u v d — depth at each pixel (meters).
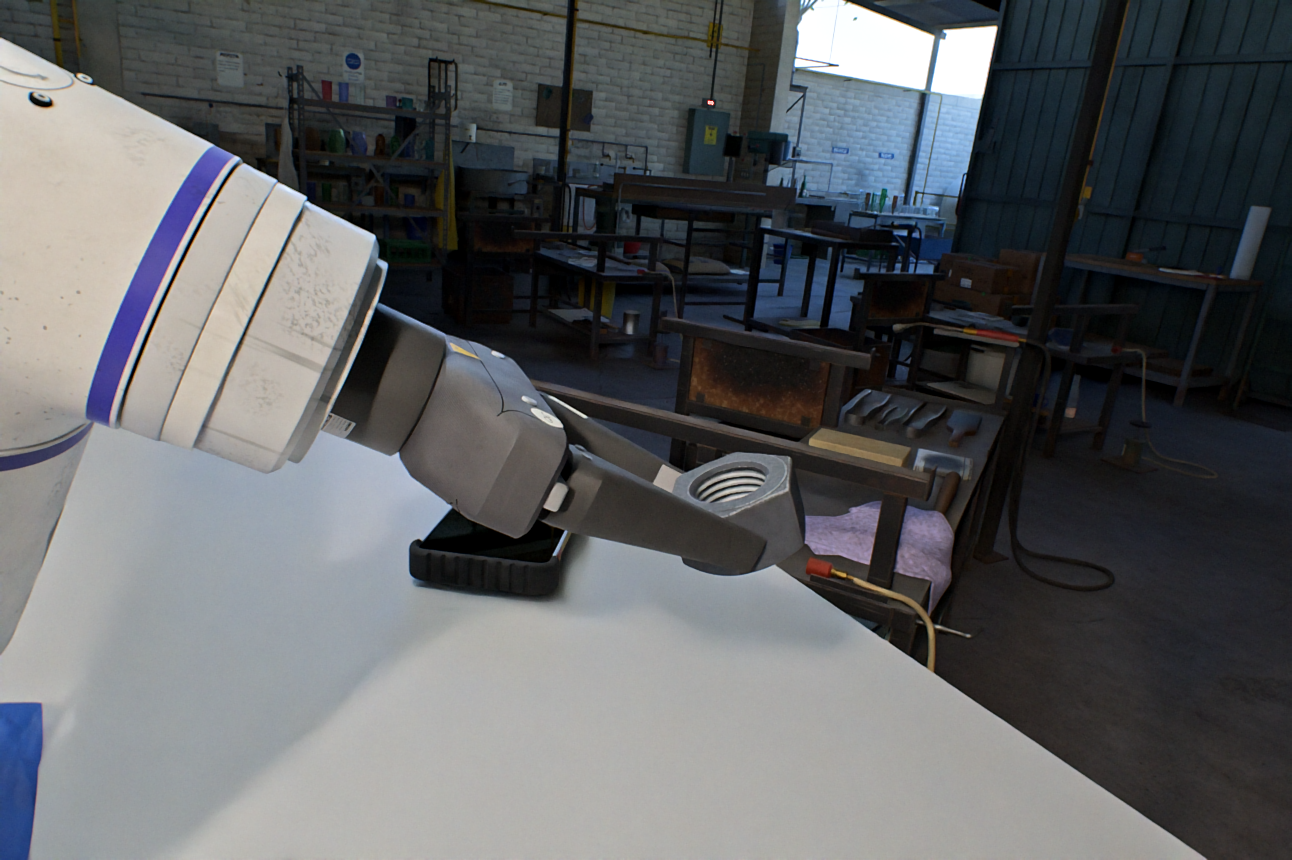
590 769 0.595
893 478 1.469
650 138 9.940
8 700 0.604
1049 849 0.565
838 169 12.647
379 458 1.112
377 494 1.003
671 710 0.667
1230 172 5.901
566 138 6.353
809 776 0.610
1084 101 2.552
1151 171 6.341
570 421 0.384
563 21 8.999
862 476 1.493
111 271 0.242
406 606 0.774
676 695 0.686
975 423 2.599
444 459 0.292
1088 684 2.274
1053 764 0.649
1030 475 3.898
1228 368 5.755
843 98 12.292
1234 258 5.924
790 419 2.530
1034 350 2.756
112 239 0.242
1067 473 3.978
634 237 5.085
